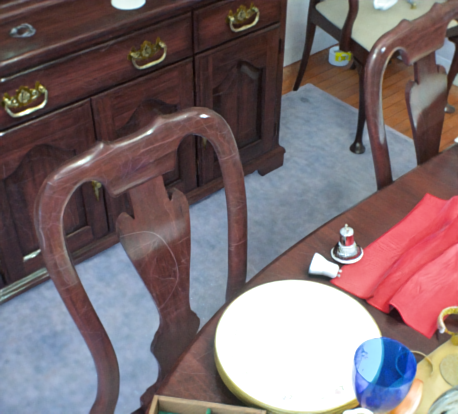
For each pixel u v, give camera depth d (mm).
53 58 1887
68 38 1849
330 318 1199
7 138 1898
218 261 2415
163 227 1237
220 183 2613
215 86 2329
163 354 1379
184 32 2122
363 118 2818
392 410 1070
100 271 2374
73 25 1902
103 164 1124
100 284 2329
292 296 1226
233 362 1116
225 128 1262
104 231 2329
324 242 1382
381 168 1516
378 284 1269
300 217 2590
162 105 2229
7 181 1982
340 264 1337
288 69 3418
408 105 1534
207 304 2267
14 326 2192
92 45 1943
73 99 1980
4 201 1997
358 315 1189
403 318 1226
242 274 1402
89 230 2280
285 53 3396
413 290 1268
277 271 1321
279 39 2428
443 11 1521
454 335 1211
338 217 1438
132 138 1153
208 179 2551
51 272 1121
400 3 2826
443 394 1003
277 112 2655
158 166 1192
